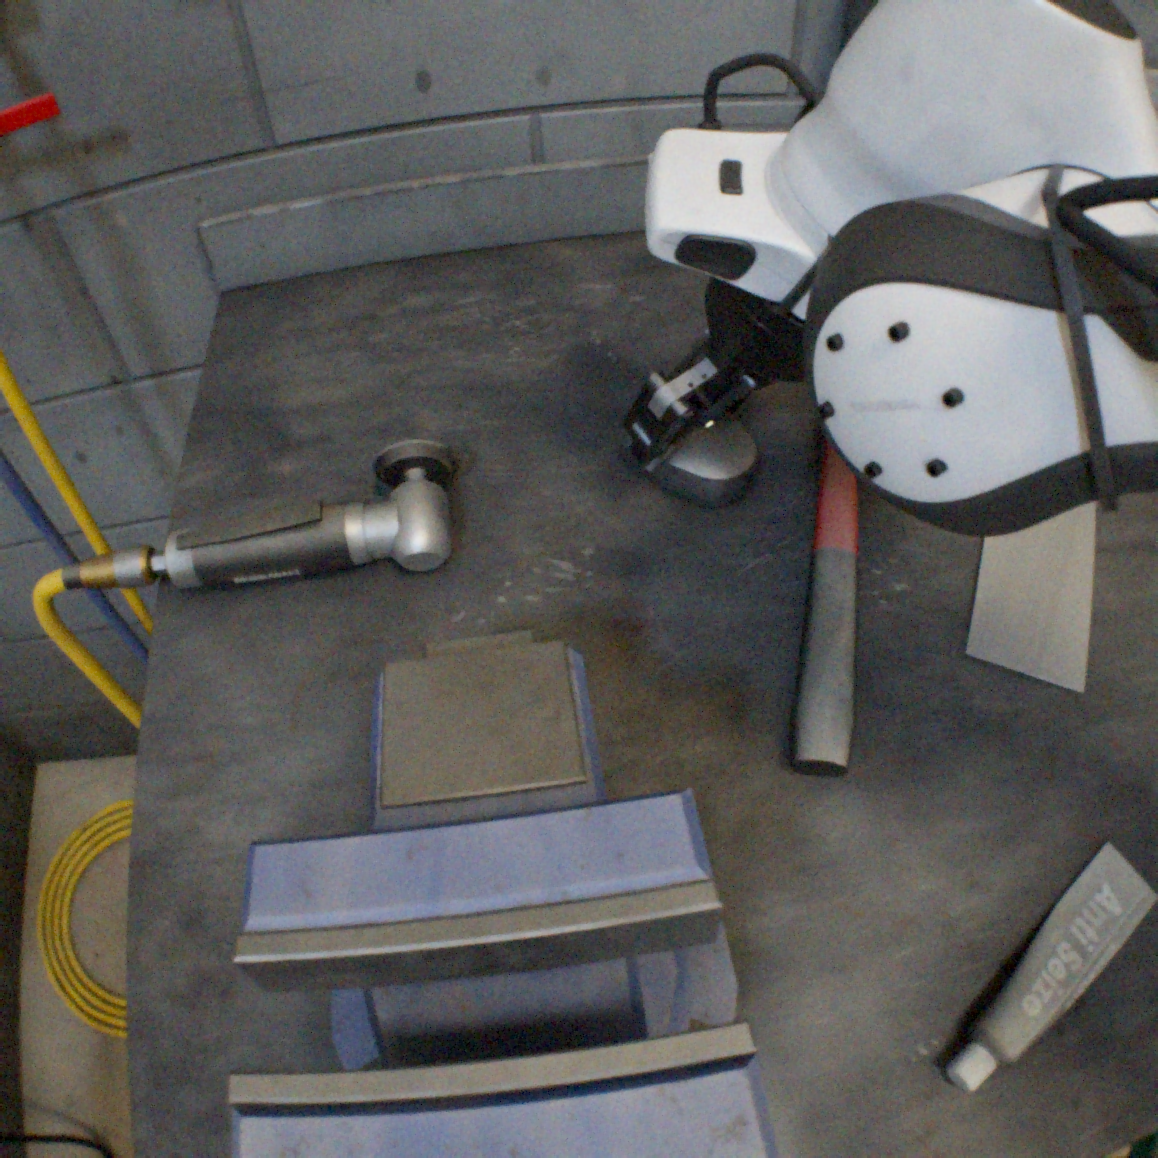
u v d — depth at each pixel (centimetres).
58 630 50.7
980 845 39.6
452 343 60.7
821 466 53.6
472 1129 16.2
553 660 32.7
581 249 67.1
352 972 20.2
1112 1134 30.5
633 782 42.2
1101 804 40.4
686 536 50.6
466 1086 16.9
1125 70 20.7
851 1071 33.8
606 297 63.4
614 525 51.1
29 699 116.6
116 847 127.4
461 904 20.4
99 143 52.8
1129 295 15.9
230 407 57.8
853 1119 32.5
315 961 19.5
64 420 74.5
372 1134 16.0
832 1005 35.6
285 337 61.9
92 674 55.7
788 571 49.1
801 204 30.9
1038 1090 32.3
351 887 20.7
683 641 46.7
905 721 43.6
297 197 61.3
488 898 20.5
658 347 60.0
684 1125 16.1
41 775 134.1
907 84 24.4
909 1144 31.6
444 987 23.2
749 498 52.2
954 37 22.2
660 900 20.2
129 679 116.0
